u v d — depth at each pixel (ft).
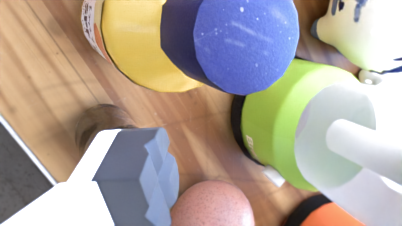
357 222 0.896
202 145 0.872
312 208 0.965
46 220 0.173
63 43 0.724
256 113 0.788
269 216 0.974
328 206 0.966
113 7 0.418
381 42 0.749
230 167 0.910
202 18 0.285
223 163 0.901
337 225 0.895
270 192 0.969
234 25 0.297
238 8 0.298
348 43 0.812
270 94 0.774
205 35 0.288
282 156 0.723
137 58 0.408
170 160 0.247
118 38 0.415
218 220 0.707
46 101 0.720
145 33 0.385
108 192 0.197
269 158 0.758
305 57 0.977
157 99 0.815
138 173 0.193
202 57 0.288
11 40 0.685
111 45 0.429
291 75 0.776
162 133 0.235
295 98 0.723
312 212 0.958
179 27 0.310
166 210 0.219
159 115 0.820
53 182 0.746
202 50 0.288
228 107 0.892
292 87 0.737
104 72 0.762
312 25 0.951
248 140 0.827
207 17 0.287
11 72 0.690
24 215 0.180
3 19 0.677
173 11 0.330
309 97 0.714
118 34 0.413
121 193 0.195
